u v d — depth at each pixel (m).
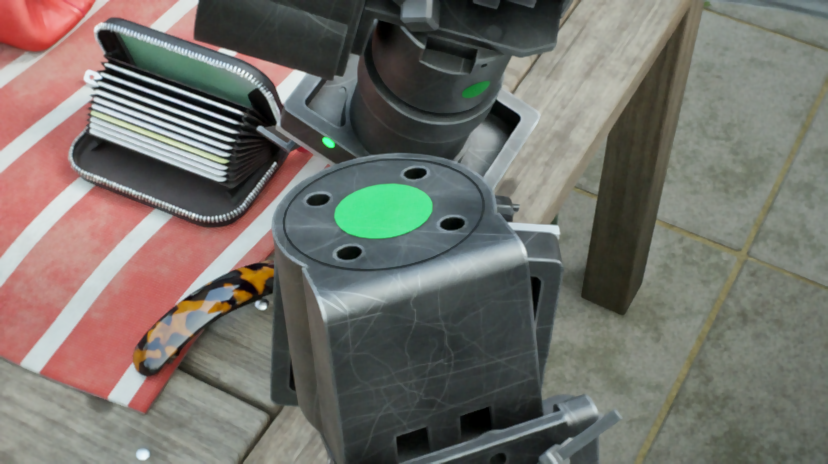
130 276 0.668
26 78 0.766
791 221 1.691
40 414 0.614
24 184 0.709
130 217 0.695
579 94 0.765
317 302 0.313
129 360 0.632
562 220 1.687
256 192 0.697
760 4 0.471
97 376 0.625
